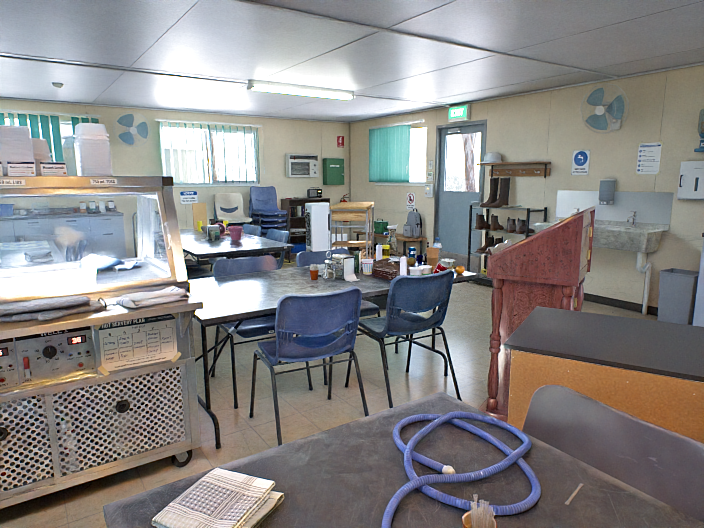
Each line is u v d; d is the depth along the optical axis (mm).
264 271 3302
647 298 4865
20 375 1885
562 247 2397
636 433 1117
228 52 3893
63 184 1972
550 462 1092
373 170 8226
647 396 1379
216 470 1025
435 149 7142
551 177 5648
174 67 4423
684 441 1026
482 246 6603
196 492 957
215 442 2573
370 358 3746
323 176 8698
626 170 4953
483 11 2950
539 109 5684
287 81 5078
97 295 1959
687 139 4483
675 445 1041
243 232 5418
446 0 2763
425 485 985
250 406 2813
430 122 7169
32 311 1663
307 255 3609
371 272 3188
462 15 3020
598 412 1195
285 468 1072
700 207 4455
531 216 5922
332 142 8725
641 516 920
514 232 5886
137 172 7013
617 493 986
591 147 5224
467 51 3892
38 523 1985
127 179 2099
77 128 2092
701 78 4347
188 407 2247
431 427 1194
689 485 1000
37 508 2075
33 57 4034
